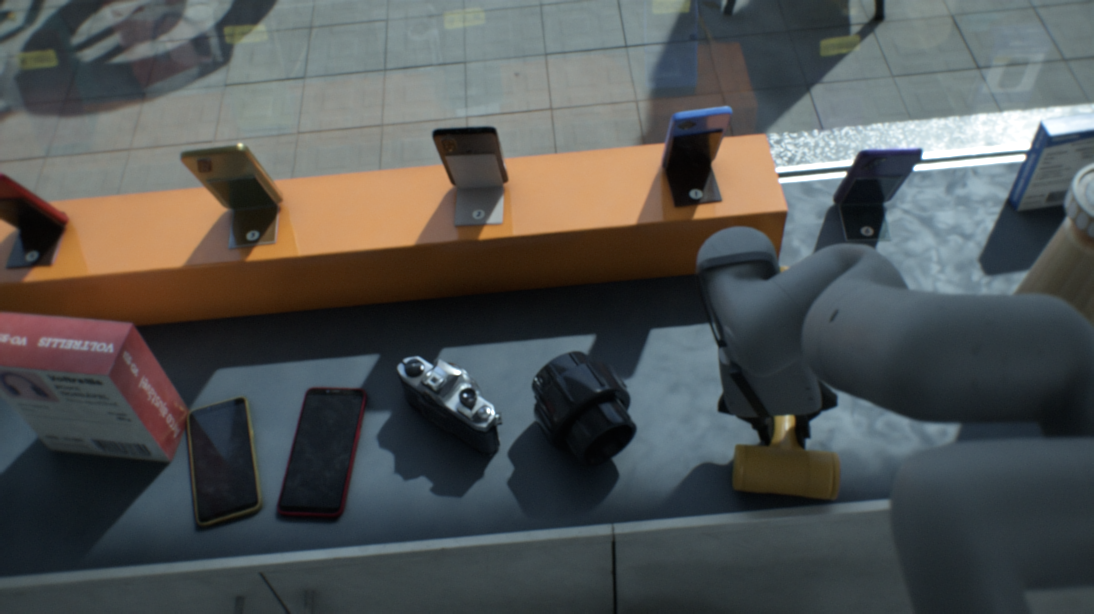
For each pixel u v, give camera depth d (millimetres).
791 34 2478
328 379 1269
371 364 1278
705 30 2512
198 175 1195
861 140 1504
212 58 2580
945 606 530
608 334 1281
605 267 1306
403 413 1230
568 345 1275
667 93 2379
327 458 1188
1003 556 526
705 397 1214
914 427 1170
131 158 2369
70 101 2514
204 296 1302
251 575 1147
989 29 2437
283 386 1267
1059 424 638
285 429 1228
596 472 1163
